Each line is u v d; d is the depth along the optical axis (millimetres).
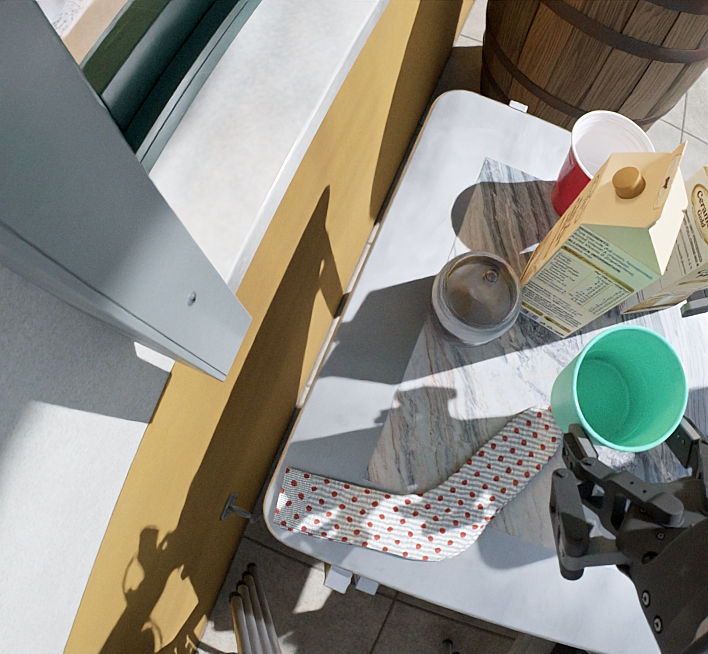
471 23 1590
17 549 306
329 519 507
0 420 256
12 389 260
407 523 506
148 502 539
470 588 501
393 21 742
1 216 118
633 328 303
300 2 455
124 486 461
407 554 500
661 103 1067
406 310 562
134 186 176
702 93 1552
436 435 533
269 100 429
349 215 1043
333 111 654
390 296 565
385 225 583
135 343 393
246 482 1059
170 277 233
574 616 492
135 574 568
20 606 325
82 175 145
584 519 239
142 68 376
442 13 1127
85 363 331
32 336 264
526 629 490
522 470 516
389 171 1326
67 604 406
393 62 862
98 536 436
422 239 579
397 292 566
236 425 805
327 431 535
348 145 805
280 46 443
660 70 937
